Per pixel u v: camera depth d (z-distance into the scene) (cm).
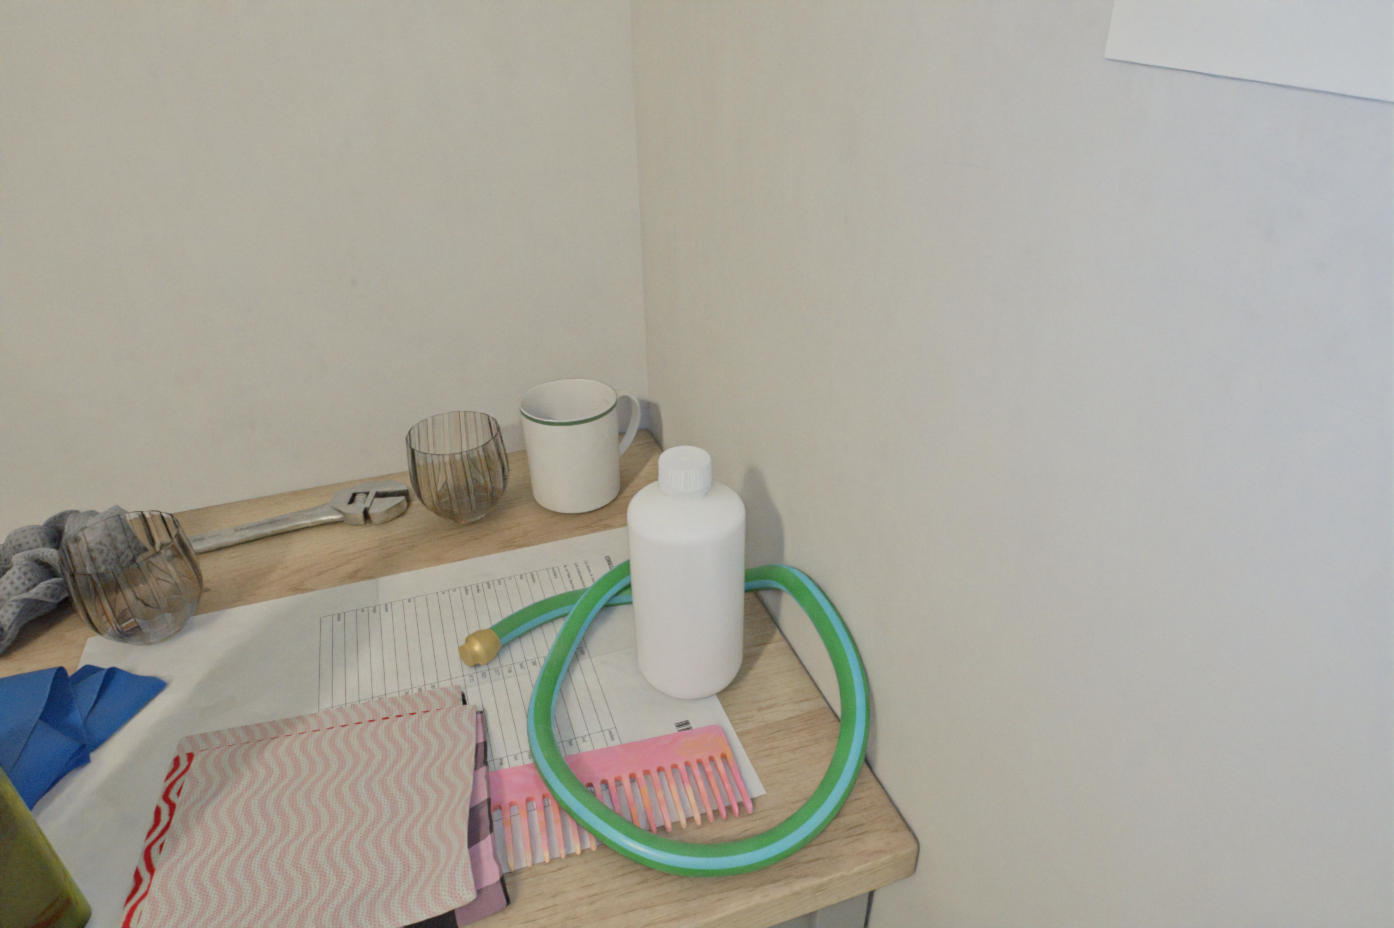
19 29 58.9
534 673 60.3
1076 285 29.7
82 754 54.0
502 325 80.9
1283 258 22.4
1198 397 25.8
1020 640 36.5
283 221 70.5
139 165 65.3
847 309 45.6
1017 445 34.4
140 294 69.6
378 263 74.6
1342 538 22.2
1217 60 22.9
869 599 49.5
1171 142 25.0
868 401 45.3
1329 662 23.2
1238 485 25.0
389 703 57.5
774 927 54.2
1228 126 23.1
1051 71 28.9
